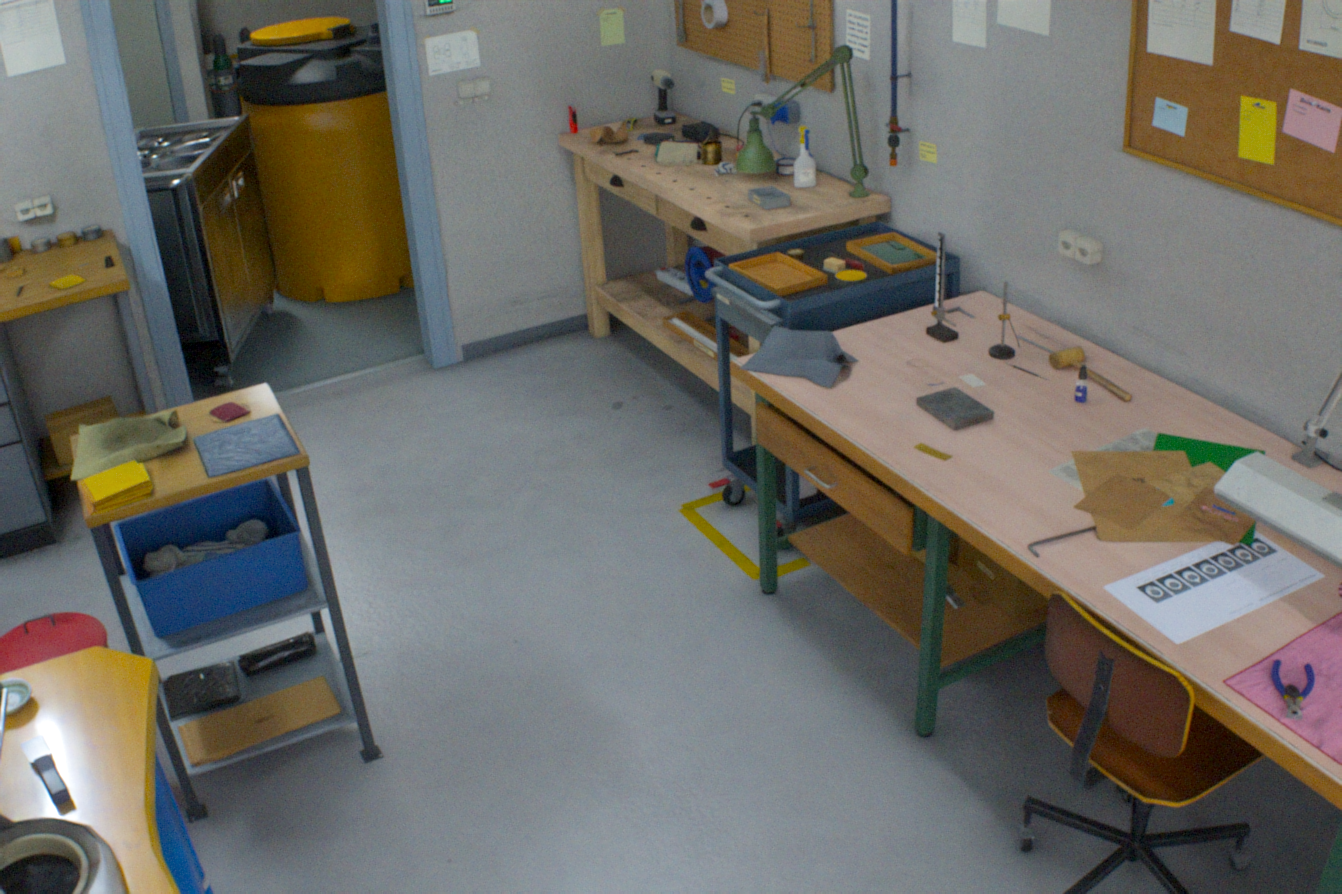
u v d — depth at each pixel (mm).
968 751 3073
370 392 5074
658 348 5308
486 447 4611
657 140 4793
